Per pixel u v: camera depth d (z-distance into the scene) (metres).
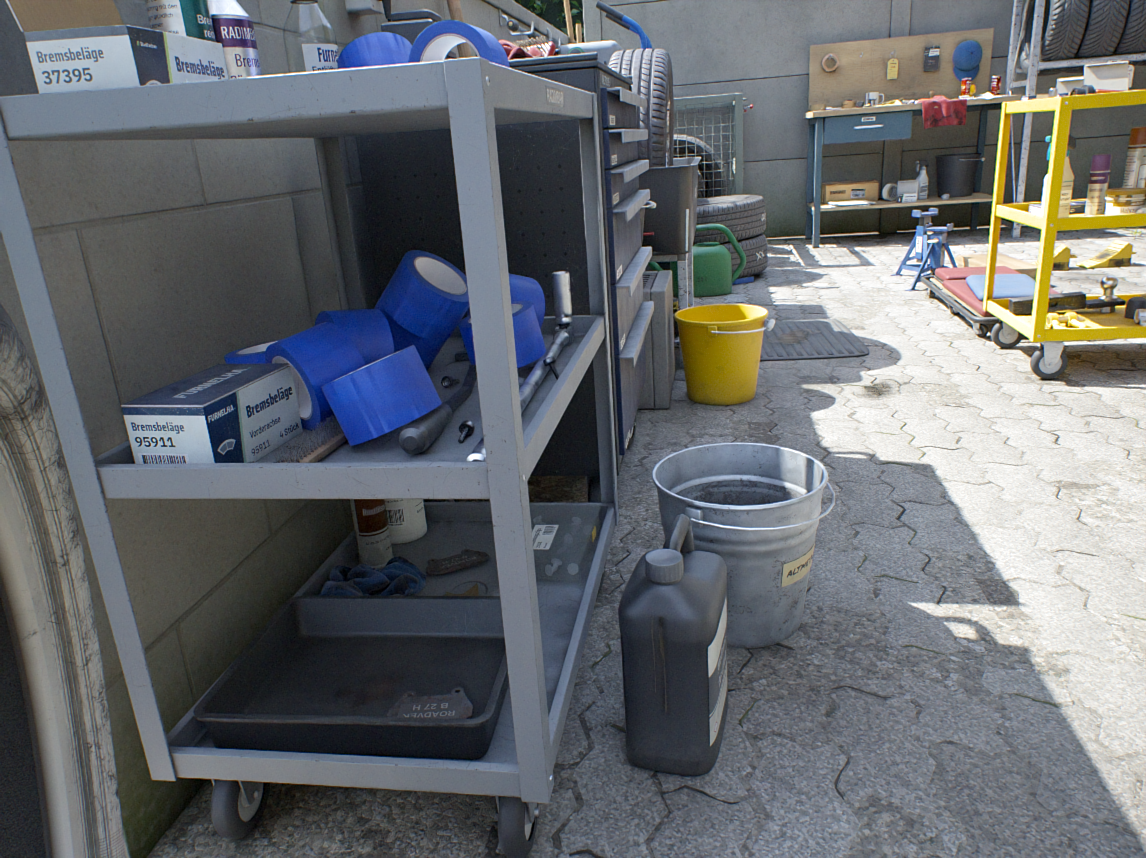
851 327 3.427
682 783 1.088
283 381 0.982
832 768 1.095
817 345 3.157
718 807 1.046
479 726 0.938
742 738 1.160
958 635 1.357
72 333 0.929
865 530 1.723
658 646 1.047
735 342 2.478
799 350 3.099
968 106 5.682
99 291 0.970
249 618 1.267
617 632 1.428
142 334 1.041
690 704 1.062
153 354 1.060
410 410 0.909
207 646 1.164
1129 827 0.981
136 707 0.942
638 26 4.256
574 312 1.578
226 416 0.882
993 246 2.910
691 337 2.519
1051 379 2.593
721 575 1.121
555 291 1.353
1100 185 2.590
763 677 1.286
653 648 1.049
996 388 2.543
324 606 1.214
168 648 1.083
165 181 1.089
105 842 0.609
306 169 1.461
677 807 1.050
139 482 0.850
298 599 1.216
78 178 0.942
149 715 0.943
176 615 1.099
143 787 1.036
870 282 4.336
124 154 1.015
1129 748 1.100
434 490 0.800
